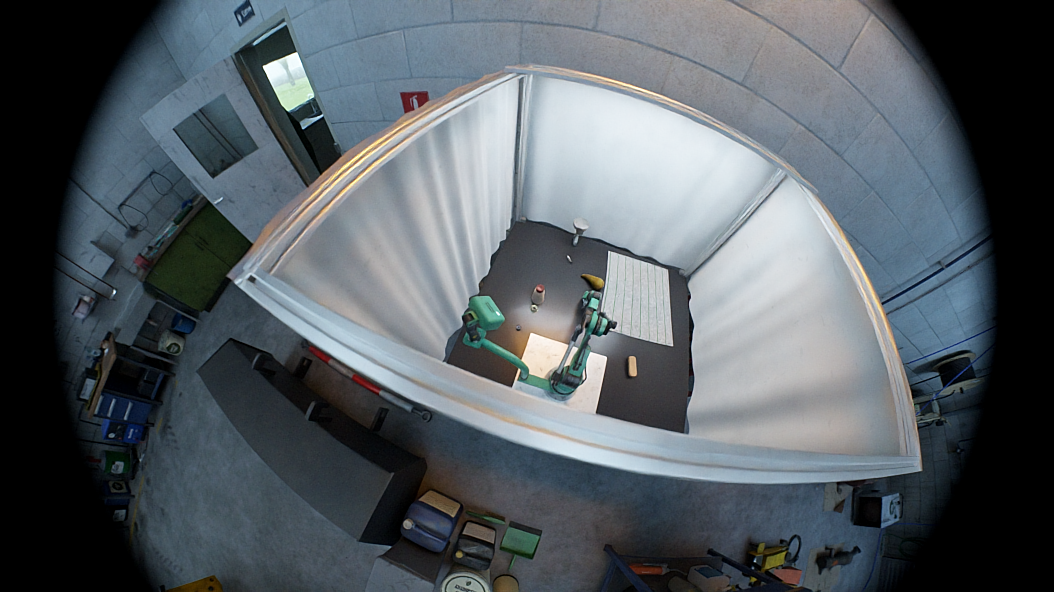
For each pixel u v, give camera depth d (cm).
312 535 94.0
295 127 161.2
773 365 55.1
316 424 90.1
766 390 53.5
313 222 21.9
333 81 86.8
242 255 198.8
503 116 71.6
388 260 46.1
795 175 44.0
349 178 24.7
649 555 108.2
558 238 134.7
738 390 66.4
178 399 107.5
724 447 11.8
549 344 101.8
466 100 42.3
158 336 110.7
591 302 91.6
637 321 111.4
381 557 68.6
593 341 105.5
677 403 92.5
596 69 66.2
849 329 31.0
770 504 115.8
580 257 128.9
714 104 59.0
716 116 62.3
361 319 43.1
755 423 54.2
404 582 63.3
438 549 87.0
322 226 27.4
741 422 60.2
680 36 45.0
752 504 119.0
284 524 91.6
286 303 15.5
